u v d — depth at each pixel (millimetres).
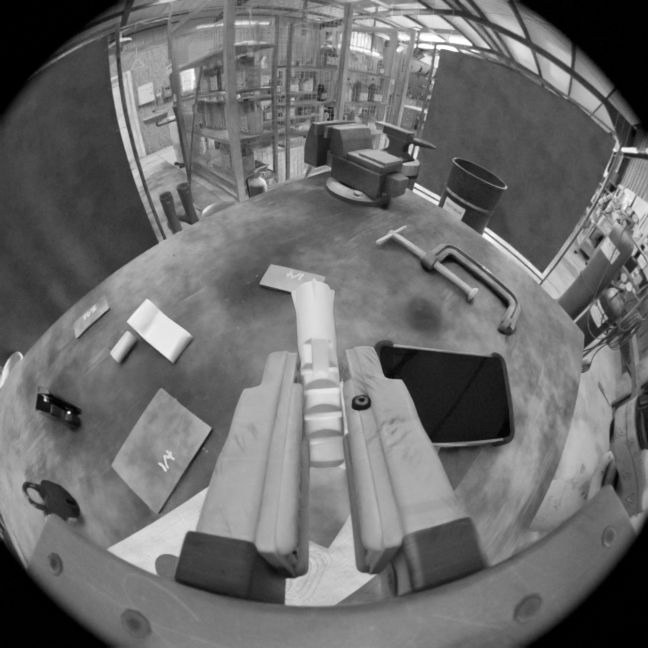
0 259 465
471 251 522
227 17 578
